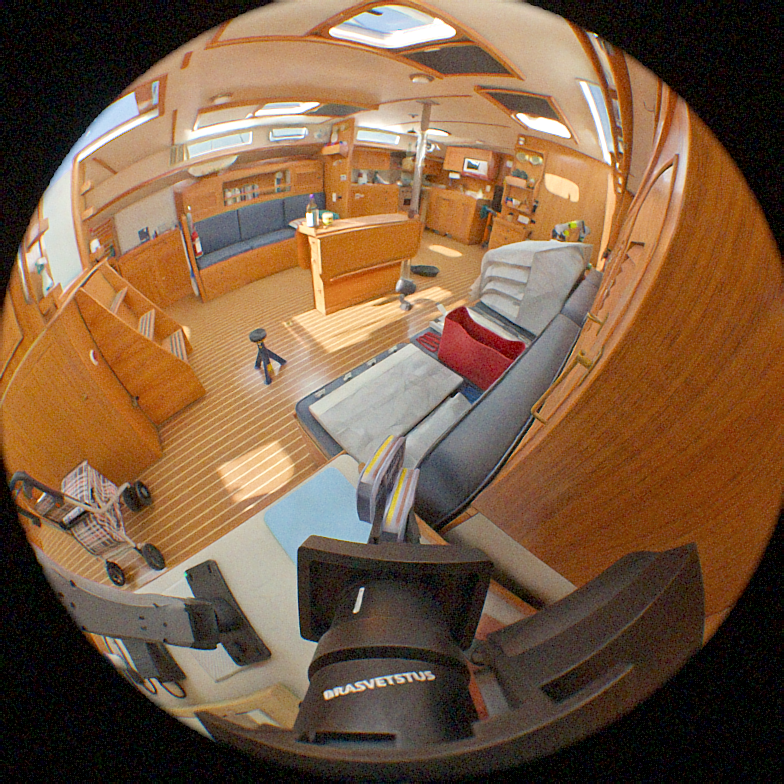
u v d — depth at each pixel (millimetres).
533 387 394
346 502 379
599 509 132
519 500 197
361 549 110
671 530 79
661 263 55
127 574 451
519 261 1140
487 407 355
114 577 346
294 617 238
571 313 648
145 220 1436
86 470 408
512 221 2236
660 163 69
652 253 82
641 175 419
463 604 106
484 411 349
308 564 99
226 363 1553
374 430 763
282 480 1080
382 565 101
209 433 1175
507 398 370
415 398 864
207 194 1705
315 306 2080
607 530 130
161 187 1298
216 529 842
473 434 321
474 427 329
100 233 947
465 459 299
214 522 862
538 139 1406
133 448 813
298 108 1250
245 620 205
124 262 1313
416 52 367
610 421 107
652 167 106
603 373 101
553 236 1499
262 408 1343
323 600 105
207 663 118
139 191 995
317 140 2043
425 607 79
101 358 614
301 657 189
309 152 2339
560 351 482
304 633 87
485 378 924
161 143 665
